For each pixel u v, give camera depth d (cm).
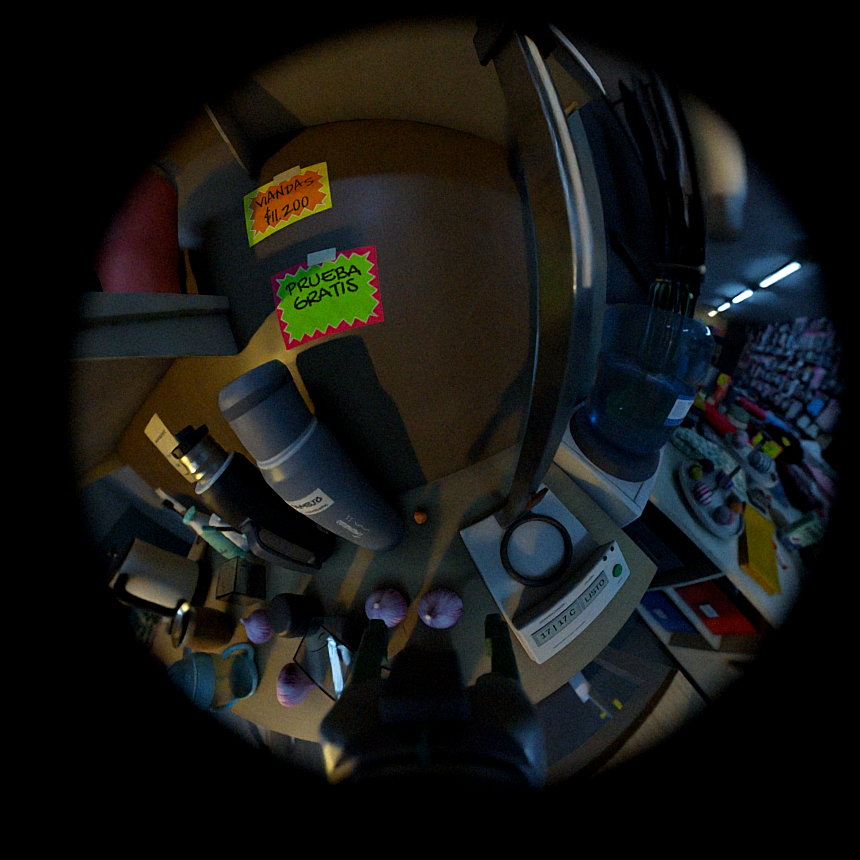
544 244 5.3
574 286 5.3
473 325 20.5
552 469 31.1
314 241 7.8
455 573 17.2
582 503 22.7
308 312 11.6
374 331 16.1
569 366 7.6
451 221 12.1
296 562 9.4
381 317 15.6
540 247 5.6
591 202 12.8
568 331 6.7
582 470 25.6
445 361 21.6
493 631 5.5
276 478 7.5
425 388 22.3
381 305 15.0
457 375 23.4
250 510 7.7
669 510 17.9
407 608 12.2
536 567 14.9
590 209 14.1
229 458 7.3
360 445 22.2
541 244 5.4
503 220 13.4
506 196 11.0
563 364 7.8
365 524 15.2
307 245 7.7
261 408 6.5
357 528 14.2
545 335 8.3
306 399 15.7
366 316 14.9
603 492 20.7
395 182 7.0
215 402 7.7
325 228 7.5
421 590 14.9
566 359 7.5
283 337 11.2
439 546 21.4
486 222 13.1
